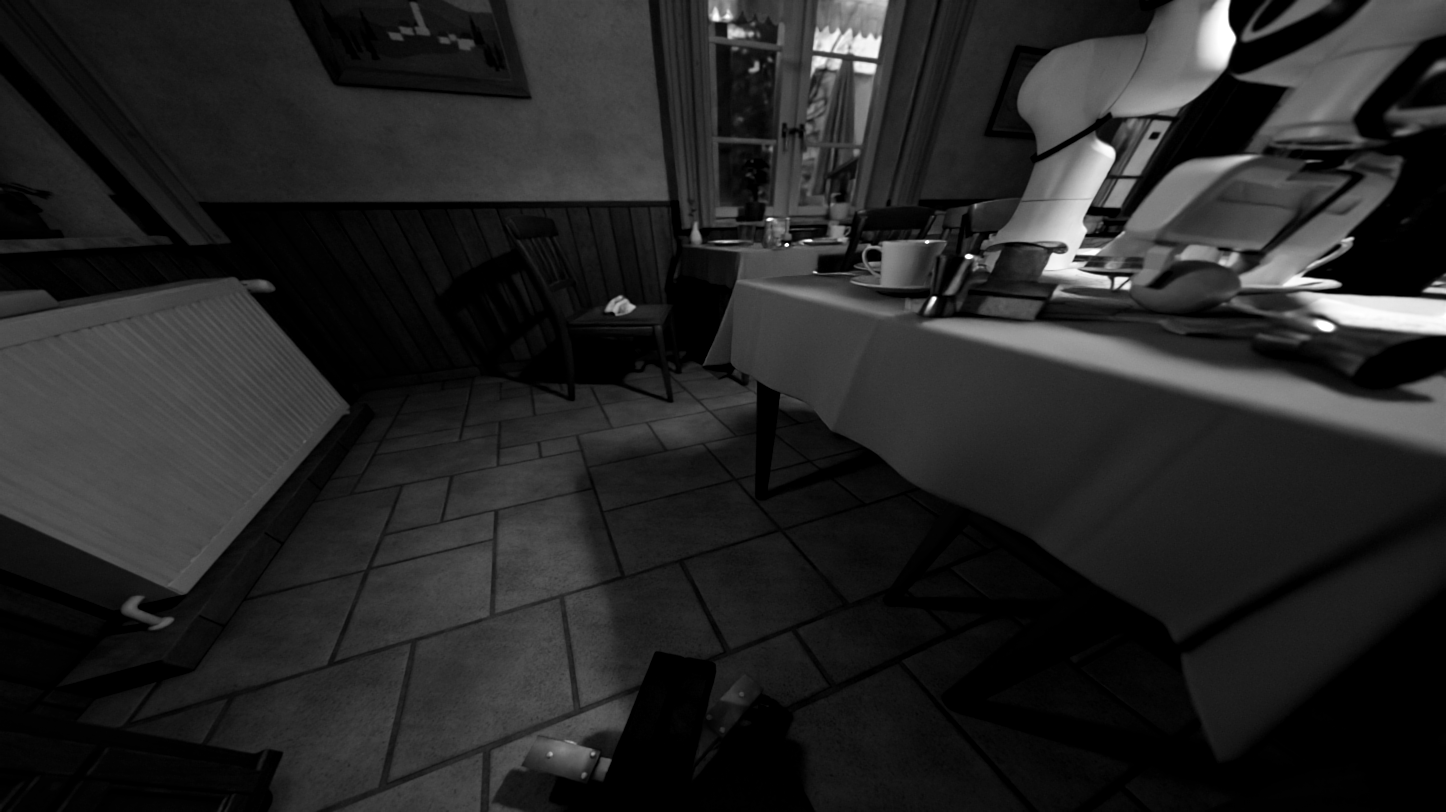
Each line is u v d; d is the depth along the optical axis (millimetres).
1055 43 2117
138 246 1042
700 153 1793
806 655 736
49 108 986
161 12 1141
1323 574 217
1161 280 384
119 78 1185
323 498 1199
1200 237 346
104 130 988
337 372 1815
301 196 1479
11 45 871
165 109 1249
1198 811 534
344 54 1294
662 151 1795
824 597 848
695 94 1648
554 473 1295
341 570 943
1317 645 218
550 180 1717
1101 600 365
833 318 514
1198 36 528
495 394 1916
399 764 599
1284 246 362
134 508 736
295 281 1625
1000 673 515
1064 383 300
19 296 691
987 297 408
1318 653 218
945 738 614
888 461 476
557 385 2007
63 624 687
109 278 974
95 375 748
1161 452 262
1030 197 714
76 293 891
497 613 831
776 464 1315
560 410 1735
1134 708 646
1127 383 267
